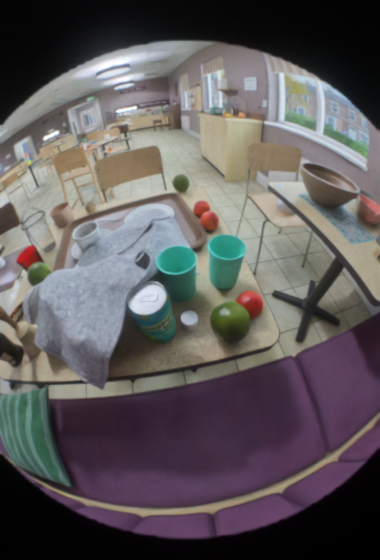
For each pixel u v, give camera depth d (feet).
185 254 1.252
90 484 1.136
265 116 5.478
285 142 5.194
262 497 0.970
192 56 7.505
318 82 1.861
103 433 1.543
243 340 1.142
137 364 1.091
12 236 7.228
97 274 1.092
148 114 22.647
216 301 1.327
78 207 7.708
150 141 15.884
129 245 1.693
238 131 6.086
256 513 0.650
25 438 1.070
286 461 1.255
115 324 0.946
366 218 1.862
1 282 3.048
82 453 1.367
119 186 8.597
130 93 19.880
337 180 2.084
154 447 1.471
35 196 10.428
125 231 1.772
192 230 1.795
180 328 1.222
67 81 6.080
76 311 0.987
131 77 14.731
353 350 1.818
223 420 1.616
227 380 1.862
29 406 1.403
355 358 1.752
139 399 1.784
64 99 13.695
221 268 1.197
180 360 1.095
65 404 1.715
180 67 11.481
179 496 1.125
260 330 1.171
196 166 9.547
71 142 22.755
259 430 1.501
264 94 4.683
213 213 1.711
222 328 0.993
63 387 3.145
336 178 2.087
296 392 1.680
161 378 3.270
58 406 1.688
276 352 3.392
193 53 6.789
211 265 1.252
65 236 1.881
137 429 1.582
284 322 3.755
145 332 1.026
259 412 1.609
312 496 0.514
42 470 0.911
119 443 1.492
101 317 0.972
